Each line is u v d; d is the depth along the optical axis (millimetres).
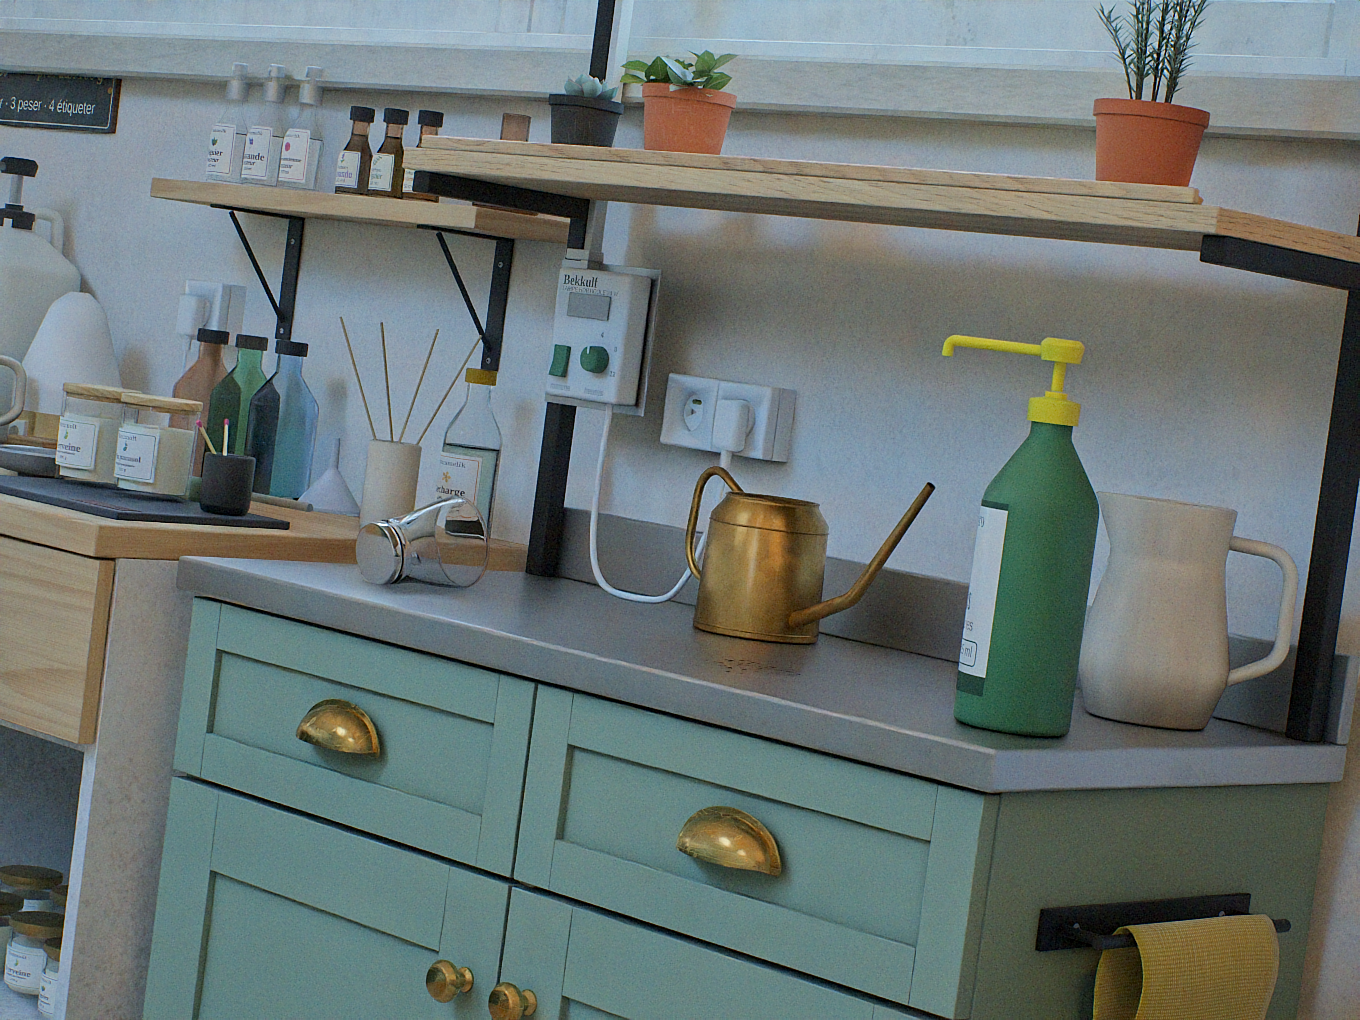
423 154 2719
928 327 2680
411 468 2903
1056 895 2088
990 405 2627
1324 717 2313
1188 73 2441
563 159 2591
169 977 2630
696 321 2880
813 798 2121
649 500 2912
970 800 2024
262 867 2548
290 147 3179
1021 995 2074
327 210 3064
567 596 2726
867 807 2086
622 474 2939
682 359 2890
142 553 2652
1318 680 2300
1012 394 2610
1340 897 2360
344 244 3254
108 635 2640
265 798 2550
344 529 2915
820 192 2382
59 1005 2664
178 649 2694
